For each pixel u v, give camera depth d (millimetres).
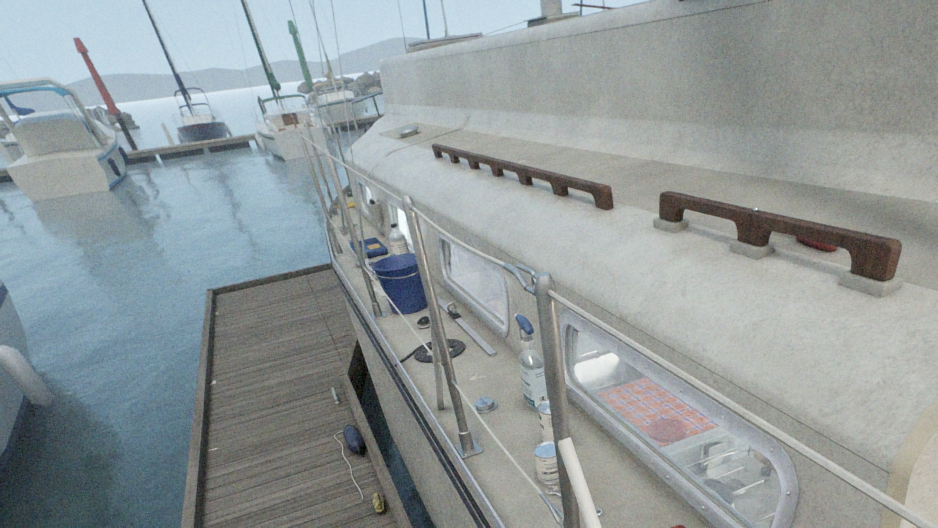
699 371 1084
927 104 1198
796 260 1100
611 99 2169
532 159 2370
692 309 1114
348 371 4662
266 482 3609
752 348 980
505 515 1312
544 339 691
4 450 5140
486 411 1697
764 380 945
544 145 2546
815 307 960
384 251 3290
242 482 3640
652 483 1344
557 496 1346
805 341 916
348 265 3209
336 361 5024
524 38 2650
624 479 1368
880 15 1236
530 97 2747
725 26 1604
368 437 3766
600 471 1404
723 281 1120
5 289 6294
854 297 948
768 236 1132
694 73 1754
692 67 1755
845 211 1229
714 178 1618
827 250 1095
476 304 2281
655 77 1916
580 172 2018
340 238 3769
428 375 1950
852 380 830
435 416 1718
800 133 1480
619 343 1322
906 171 1251
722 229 1306
